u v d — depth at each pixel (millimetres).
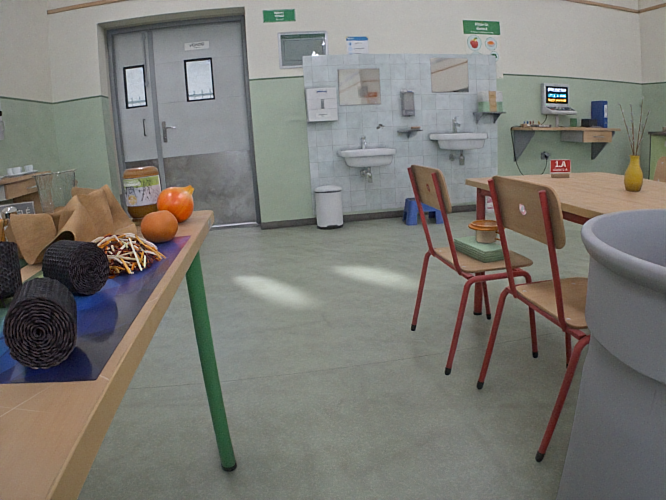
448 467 1117
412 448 1210
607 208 1159
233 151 4424
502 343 1777
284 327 2084
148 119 4212
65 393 280
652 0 4094
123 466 1155
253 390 1562
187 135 4314
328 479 1110
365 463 1164
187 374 1686
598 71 4445
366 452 1209
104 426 273
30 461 207
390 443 1240
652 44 4260
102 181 3953
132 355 357
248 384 1604
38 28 3323
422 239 3556
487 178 1944
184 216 888
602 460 603
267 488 1084
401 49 4090
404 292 2436
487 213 4442
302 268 2987
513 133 4466
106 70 3908
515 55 4266
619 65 4467
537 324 1915
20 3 2966
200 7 3716
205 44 4121
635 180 1417
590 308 654
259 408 1451
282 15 3849
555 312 1136
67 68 3641
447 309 2167
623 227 792
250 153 4430
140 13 3638
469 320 2023
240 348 1893
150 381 1636
